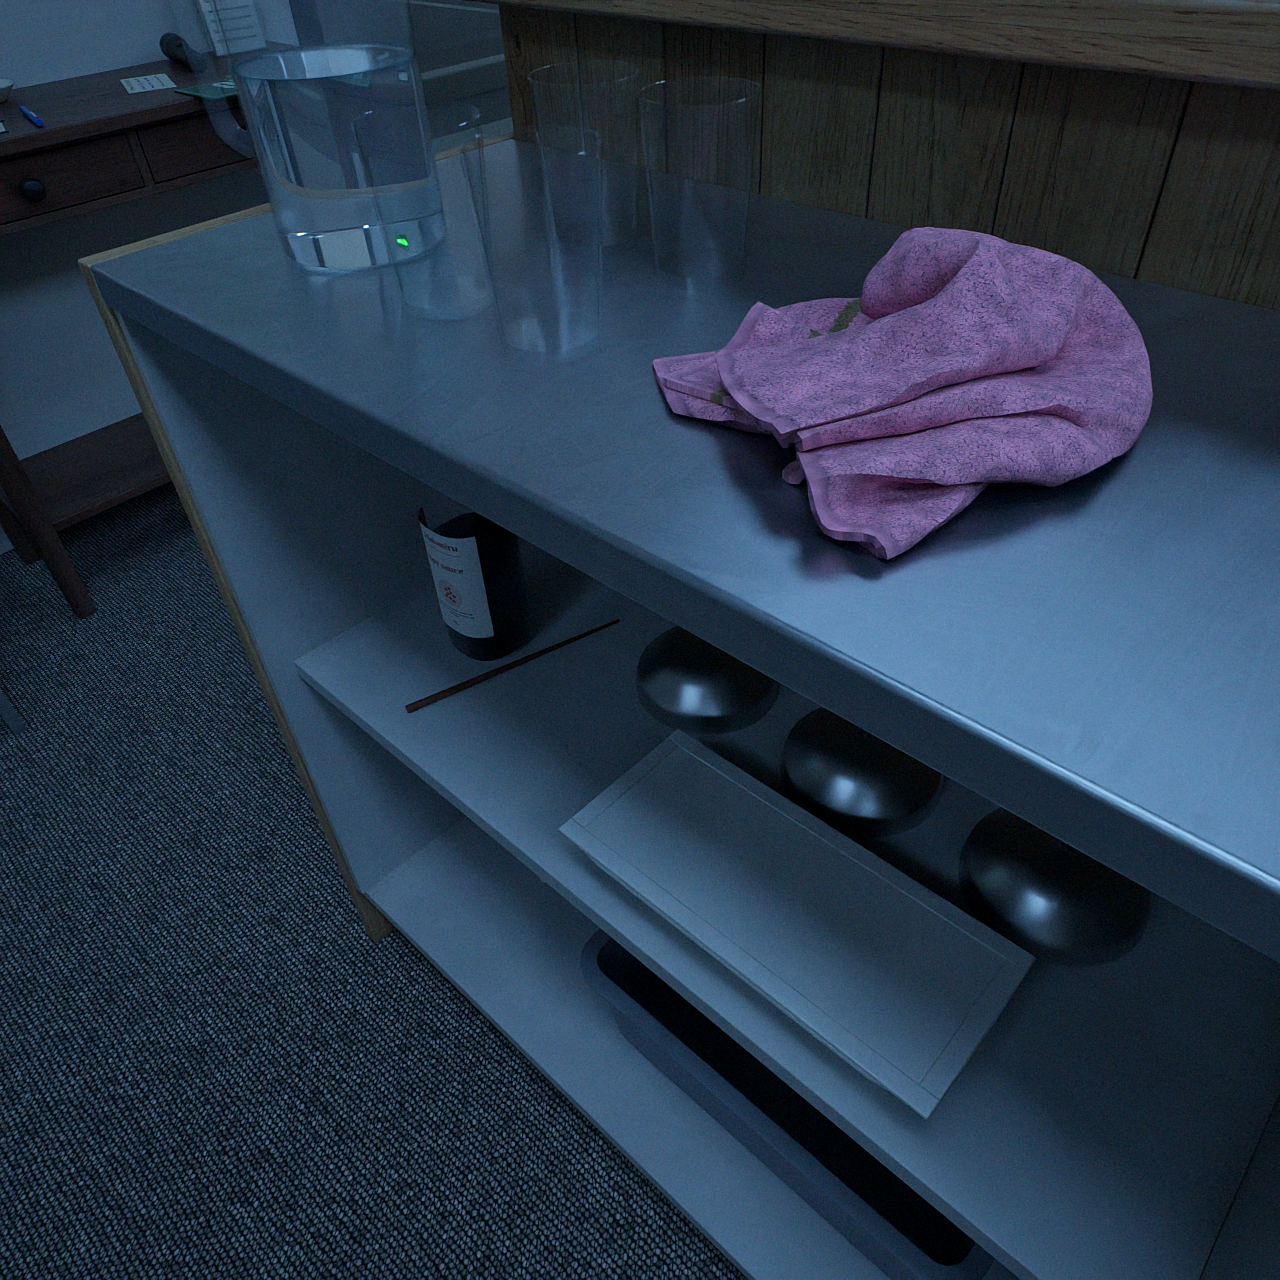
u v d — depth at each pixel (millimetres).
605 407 485
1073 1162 577
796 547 388
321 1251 1002
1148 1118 594
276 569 893
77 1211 1041
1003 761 308
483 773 831
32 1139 1101
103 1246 1014
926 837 760
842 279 597
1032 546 381
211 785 1495
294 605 925
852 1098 611
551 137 855
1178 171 537
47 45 1708
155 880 1365
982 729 310
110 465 1864
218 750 1551
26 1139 1101
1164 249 562
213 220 742
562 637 962
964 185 623
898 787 753
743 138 719
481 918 1157
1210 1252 539
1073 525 391
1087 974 667
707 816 713
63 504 1763
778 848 689
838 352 430
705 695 842
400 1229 1014
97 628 1803
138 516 2090
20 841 1428
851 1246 879
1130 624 344
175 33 1844
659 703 856
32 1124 1114
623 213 712
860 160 664
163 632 1785
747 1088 987
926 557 379
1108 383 423
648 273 619
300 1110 1112
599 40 765
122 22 1775
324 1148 1079
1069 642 338
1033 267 463
